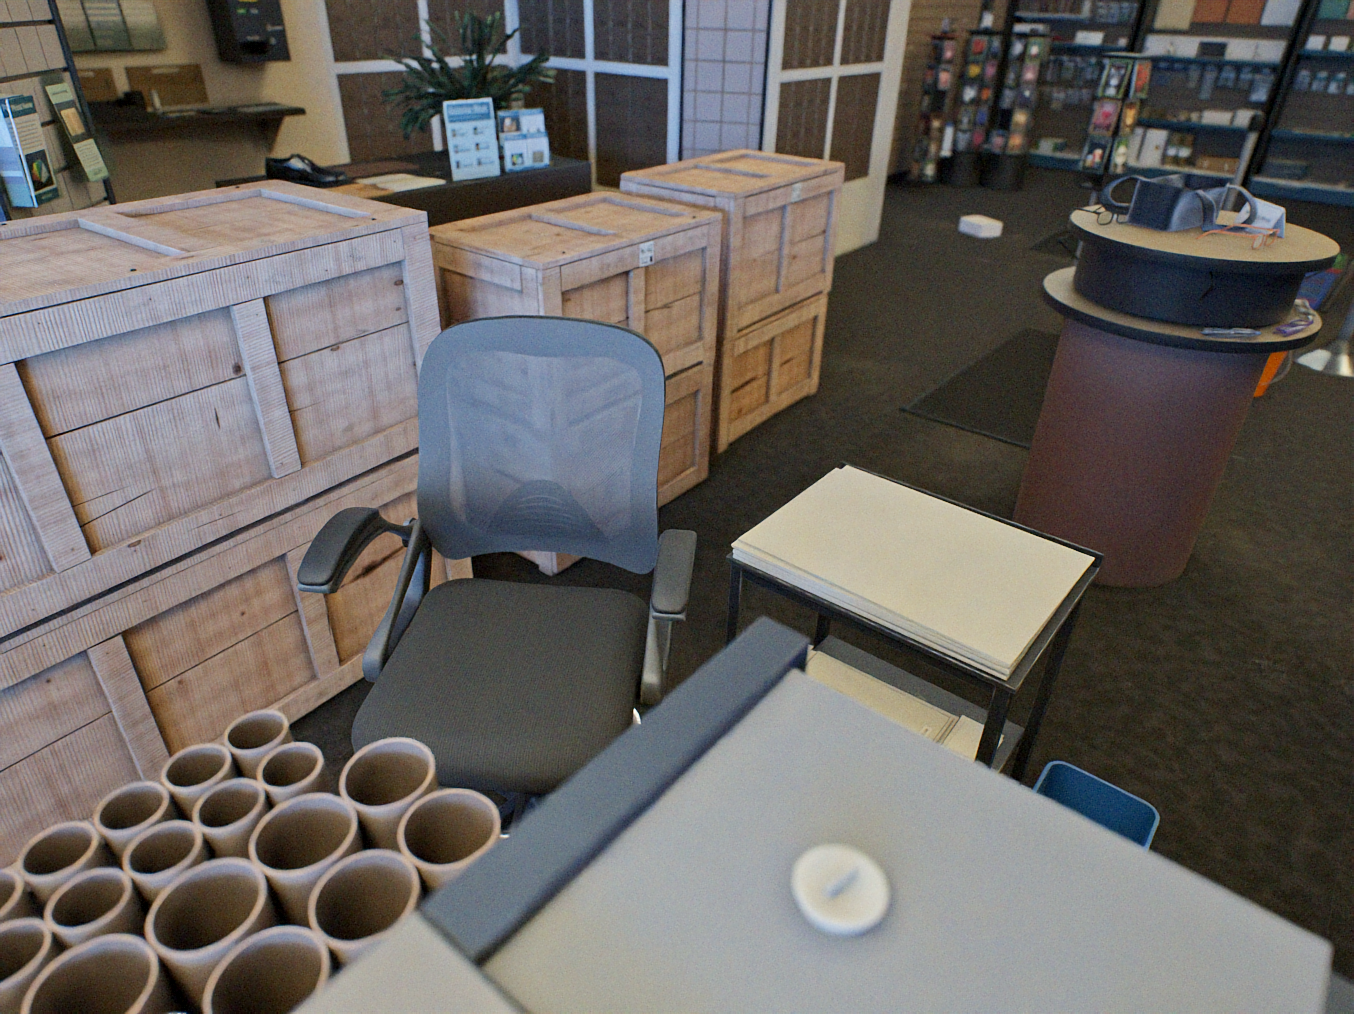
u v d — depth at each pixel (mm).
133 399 1561
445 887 506
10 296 1368
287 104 4488
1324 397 4015
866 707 661
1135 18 8216
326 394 1890
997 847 555
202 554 1758
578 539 1680
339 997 448
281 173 3193
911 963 487
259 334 1698
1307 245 2253
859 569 1485
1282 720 2201
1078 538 2669
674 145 4984
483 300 2398
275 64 4375
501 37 5352
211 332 1638
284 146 4549
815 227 3446
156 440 1618
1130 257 2282
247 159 4427
